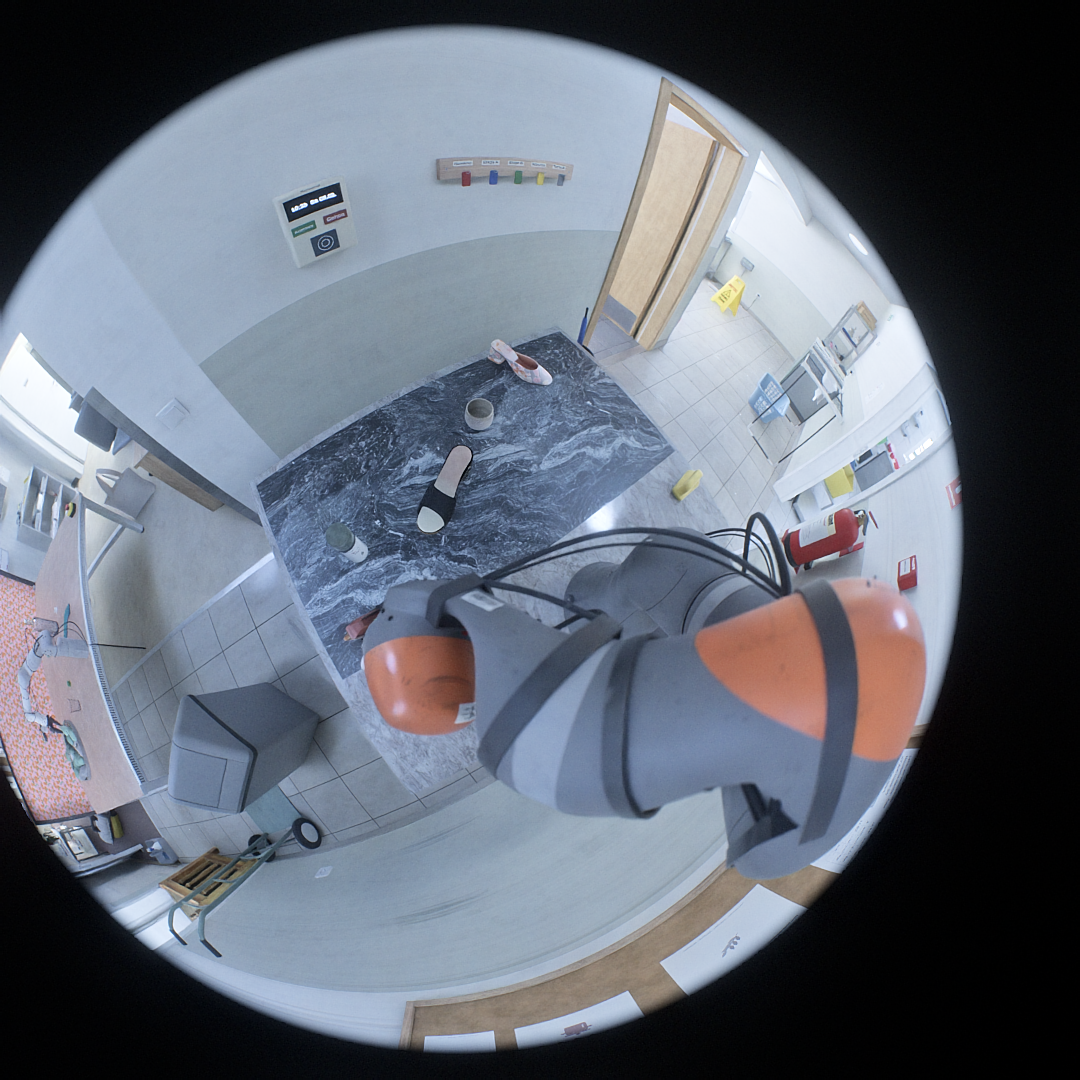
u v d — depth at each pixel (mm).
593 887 370
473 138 335
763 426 1918
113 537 1403
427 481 884
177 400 582
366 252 584
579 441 923
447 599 284
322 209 385
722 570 362
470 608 267
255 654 1446
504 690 191
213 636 1463
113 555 1591
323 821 1182
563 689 169
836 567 549
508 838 747
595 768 129
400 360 1028
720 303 2446
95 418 1135
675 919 143
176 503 1701
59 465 1451
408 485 881
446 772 671
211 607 1510
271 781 929
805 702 60
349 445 920
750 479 1748
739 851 61
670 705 118
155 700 1310
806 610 83
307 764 1286
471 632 251
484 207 581
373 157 324
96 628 1407
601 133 307
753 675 89
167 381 518
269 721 1027
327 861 946
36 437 950
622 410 964
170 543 1619
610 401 974
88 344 244
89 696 656
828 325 1321
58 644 523
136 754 1146
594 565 780
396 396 971
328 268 571
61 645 542
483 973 189
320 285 604
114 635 1410
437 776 667
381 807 1230
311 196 339
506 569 309
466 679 285
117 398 420
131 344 356
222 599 1525
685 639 148
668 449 924
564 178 506
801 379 1708
